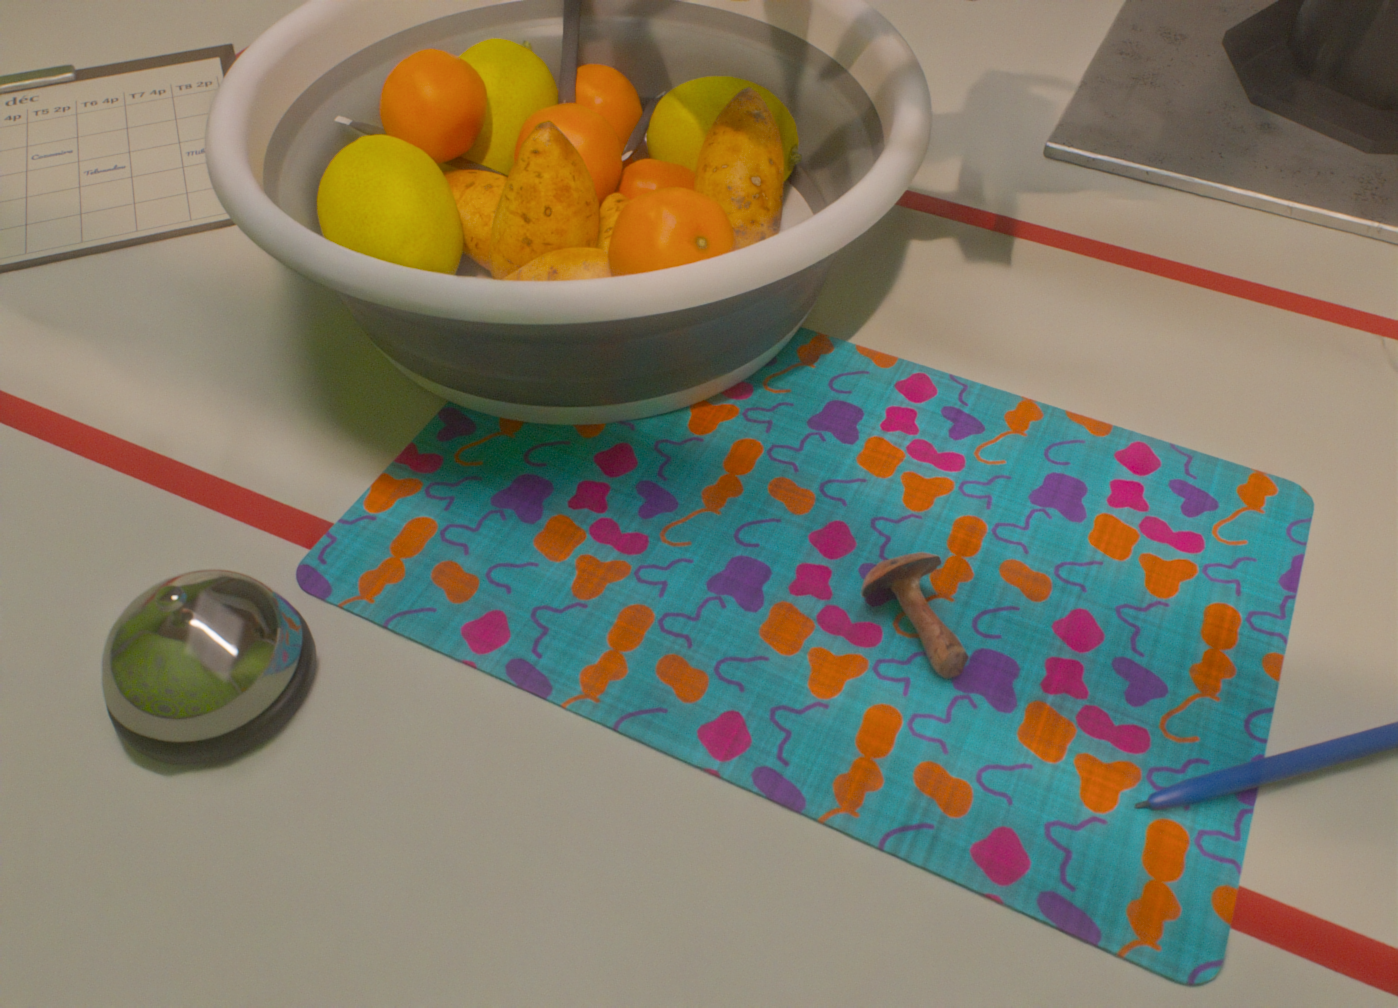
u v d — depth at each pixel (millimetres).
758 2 691
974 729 476
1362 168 732
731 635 507
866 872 438
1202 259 688
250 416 601
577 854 443
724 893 433
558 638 506
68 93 808
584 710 482
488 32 716
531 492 563
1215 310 657
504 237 582
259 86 601
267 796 459
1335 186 718
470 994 409
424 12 694
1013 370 624
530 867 440
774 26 692
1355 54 754
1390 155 741
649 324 505
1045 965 415
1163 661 498
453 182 647
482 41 679
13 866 440
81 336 643
